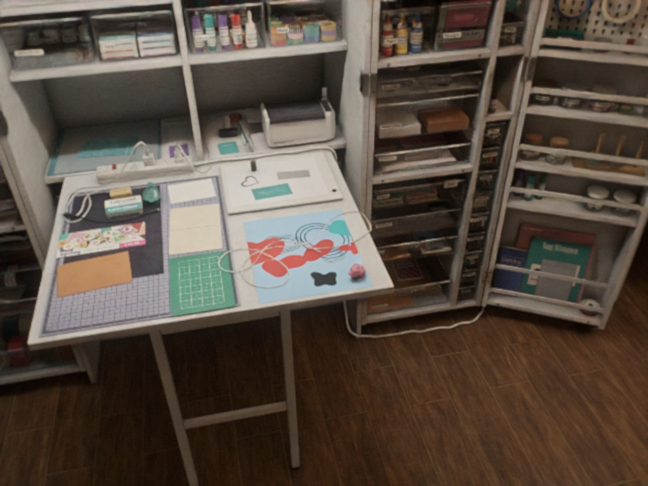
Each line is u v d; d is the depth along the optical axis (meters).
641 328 2.414
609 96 1.814
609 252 2.243
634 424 2.063
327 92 2.275
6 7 1.628
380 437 2.040
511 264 2.359
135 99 2.199
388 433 2.051
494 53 1.787
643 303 2.526
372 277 1.527
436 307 2.399
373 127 1.848
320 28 1.935
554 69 1.924
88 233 1.685
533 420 2.083
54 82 2.105
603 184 2.096
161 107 2.237
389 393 2.183
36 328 1.406
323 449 2.007
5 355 2.143
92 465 1.976
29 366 2.194
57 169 1.969
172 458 1.990
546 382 2.210
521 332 2.408
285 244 1.639
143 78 2.160
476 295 2.412
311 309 2.531
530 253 2.315
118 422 2.105
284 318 1.539
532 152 2.014
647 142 1.967
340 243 1.638
